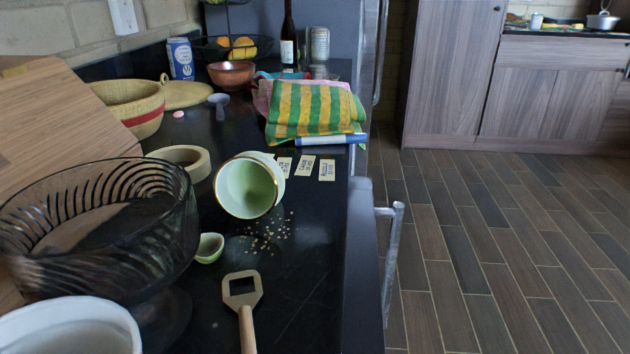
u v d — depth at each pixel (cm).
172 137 67.9
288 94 73.3
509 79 248.8
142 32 103.1
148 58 102.5
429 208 210.1
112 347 19.8
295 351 29.1
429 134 279.8
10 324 17.8
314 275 36.7
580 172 251.9
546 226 195.3
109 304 18.4
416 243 182.0
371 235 51.9
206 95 88.4
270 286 35.3
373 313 39.7
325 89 76.0
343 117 71.6
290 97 72.4
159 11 111.0
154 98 64.8
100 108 43.6
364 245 50.0
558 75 244.6
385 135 307.7
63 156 36.6
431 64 248.3
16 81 36.0
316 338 30.2
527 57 240.7
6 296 29.0
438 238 185.7
